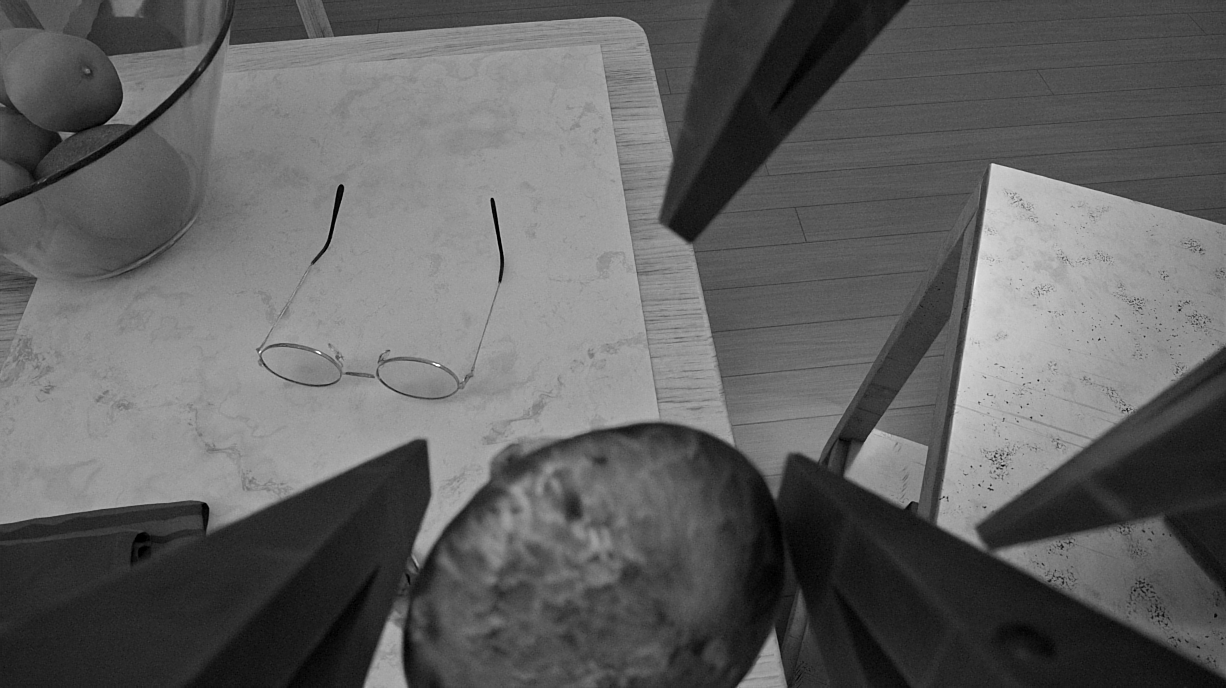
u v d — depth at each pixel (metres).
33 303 0.460
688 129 0.085
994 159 1.508
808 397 1.206
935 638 0.061
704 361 0.435
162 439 0.407
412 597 0.079
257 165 0.526
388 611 0.086
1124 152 1.520
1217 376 0.070
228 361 0.435
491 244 0.484
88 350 0.440
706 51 0.082
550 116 0.552
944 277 0.701
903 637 0.066
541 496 0.076
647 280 0.468
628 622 0.074
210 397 0.422
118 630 0.051
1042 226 0.582
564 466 0.077
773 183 1.472
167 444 0.406
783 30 0.078
